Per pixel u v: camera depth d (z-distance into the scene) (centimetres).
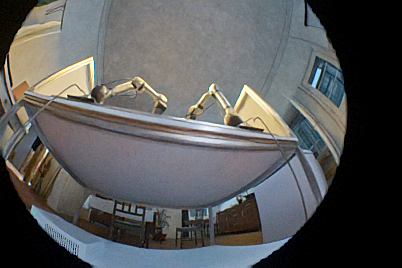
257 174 51.9
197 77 256.6
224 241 106.9
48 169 159.9
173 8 169.5
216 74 249.5
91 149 39.2
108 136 33.4
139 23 188.4
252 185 56.1
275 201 52.1
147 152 36.9
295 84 153.0
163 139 27.7
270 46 189.2
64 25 85.2
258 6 135.1
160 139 28.9
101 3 133.8
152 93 77.5
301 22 84.2
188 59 233.8
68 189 146.8
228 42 204.0
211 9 164.7
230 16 167.9
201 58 230.8
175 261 26.1
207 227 237.3
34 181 109.5
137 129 27.2
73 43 125.2
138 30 197.6
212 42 208.3
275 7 118.8
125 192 72.2
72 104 27.2
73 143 38.6
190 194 65.5
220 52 219.3
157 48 221.7
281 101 196.5
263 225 45.7
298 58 133.6
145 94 285.7
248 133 32.6
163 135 27.4
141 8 168.0
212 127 31.8
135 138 28.0
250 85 257.4
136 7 165.8
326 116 69.5
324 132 69.8
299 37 111.6
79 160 47.9
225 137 30.7
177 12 174.7
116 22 182.6
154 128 28.8
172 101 295.1
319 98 88.1
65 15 74.7
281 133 49.3
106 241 41.2
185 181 50.7
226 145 28.8
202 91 276.2
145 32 200.8
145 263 20.3
